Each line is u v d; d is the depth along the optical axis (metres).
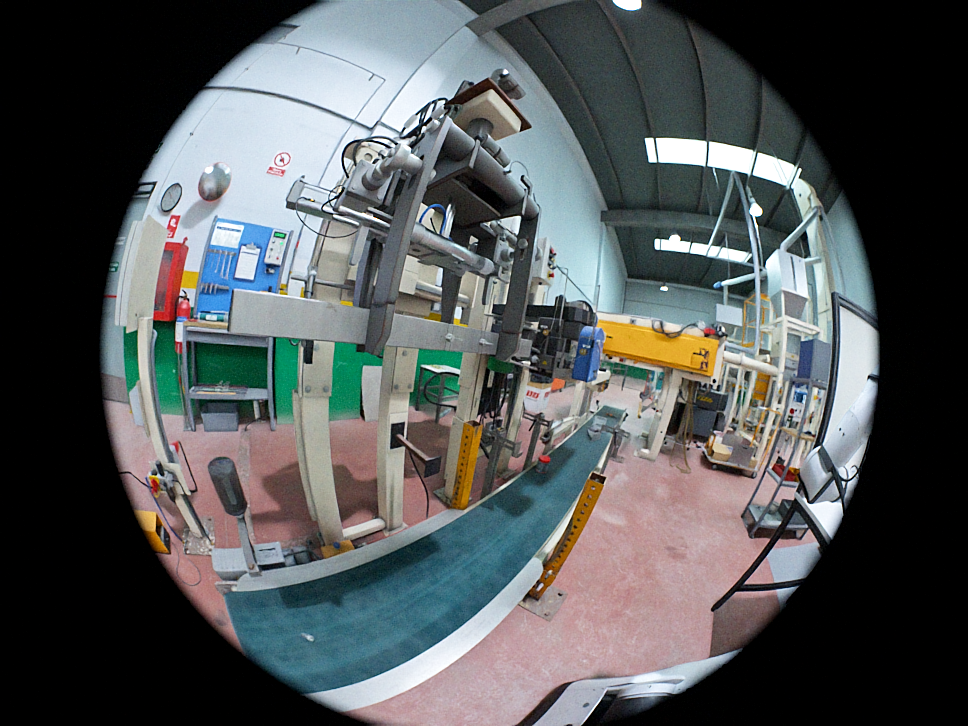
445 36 1.314
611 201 8.067
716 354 1.758
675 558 0.733
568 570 0.817
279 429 1.429
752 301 8.921
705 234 7.071
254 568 0.208
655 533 1.015
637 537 1.013
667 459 2.227
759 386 2.749
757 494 1.024
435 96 1.930
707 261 9.128
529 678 0.211
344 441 1.676
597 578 0.736
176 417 0.627
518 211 0.339
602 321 2.662
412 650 0.215
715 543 0.710
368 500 1.117
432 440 2.146
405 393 0.916
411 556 0.571
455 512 0.869
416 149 0.315
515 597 0.462
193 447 0.593
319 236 0.576
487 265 0.366
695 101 1.652
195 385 0.843
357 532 0.793
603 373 1.232
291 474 1.030
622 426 3.521
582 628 0.440
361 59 0.899
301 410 0.596
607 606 0.539
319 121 1.115
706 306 12.681
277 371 1.457
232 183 0.749
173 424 0.546
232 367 1.200
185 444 0.541
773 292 1.858
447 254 0.313
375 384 2.378
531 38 1.717
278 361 1.457
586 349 0.738
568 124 4.570
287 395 1.550
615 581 0.691
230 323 0.114
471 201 0.323
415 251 0.314
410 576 0.484
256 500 0.671
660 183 5.486
